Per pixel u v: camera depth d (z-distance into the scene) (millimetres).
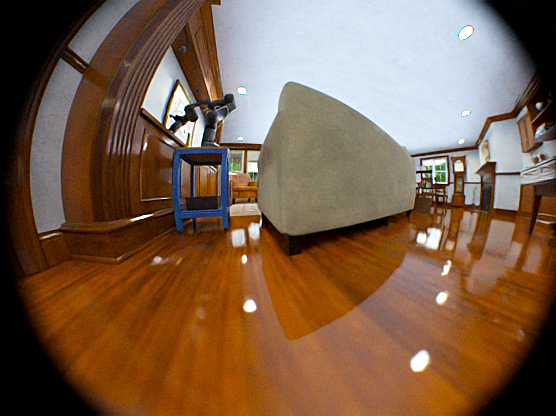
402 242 451
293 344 118
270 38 625
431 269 206
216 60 785
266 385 53
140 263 220
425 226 622
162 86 449
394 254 363
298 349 108
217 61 810
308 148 387
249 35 552
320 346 110
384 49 513
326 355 93
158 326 84
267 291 256
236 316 167
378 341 93
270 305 210
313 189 416
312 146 392
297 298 234
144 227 342
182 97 776
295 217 406
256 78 1298
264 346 112
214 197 743
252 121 2741
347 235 658
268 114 2477
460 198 1750
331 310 187
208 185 1596
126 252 214
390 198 671
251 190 2806
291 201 396
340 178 456
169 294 165
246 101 1884
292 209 400
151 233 389
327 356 91
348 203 492
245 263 384
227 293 229
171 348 62
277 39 644
